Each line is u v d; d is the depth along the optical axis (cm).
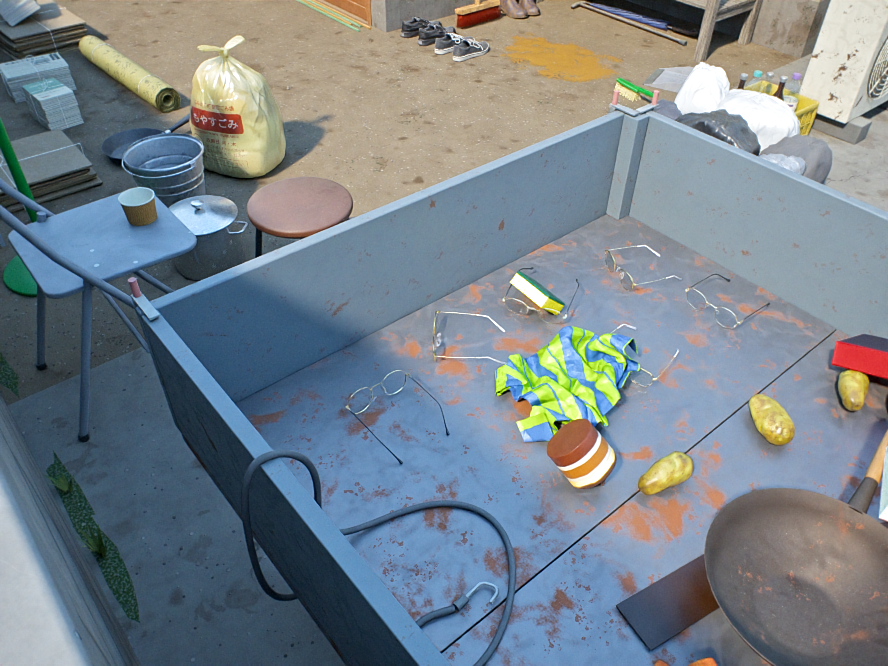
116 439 196.0
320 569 86.4
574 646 98.8
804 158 277.3
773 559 107.5
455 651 98.0
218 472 113.4
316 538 81.4
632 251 168.6
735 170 152.5
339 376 136.6
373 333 145.8
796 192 144.1
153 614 159.5
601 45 418.9
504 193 150.6
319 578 88.9
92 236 187.8
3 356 219.2
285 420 128.2
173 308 112.4
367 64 392.3
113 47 404.5
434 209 139.3
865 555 104.5
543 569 108.0
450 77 381.1
